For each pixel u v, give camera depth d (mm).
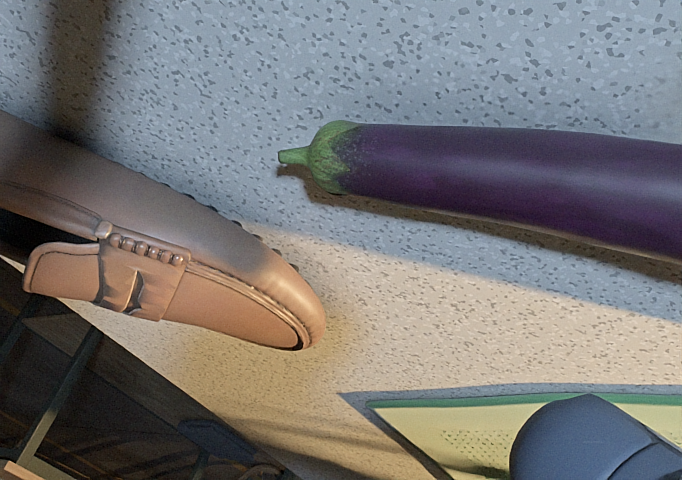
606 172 251
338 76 297
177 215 379
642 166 248
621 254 331
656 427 445
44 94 373
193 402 2935
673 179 243
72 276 375
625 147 254
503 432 526
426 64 277
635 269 337
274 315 414
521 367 448
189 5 291
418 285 408
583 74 258
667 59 243
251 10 283
